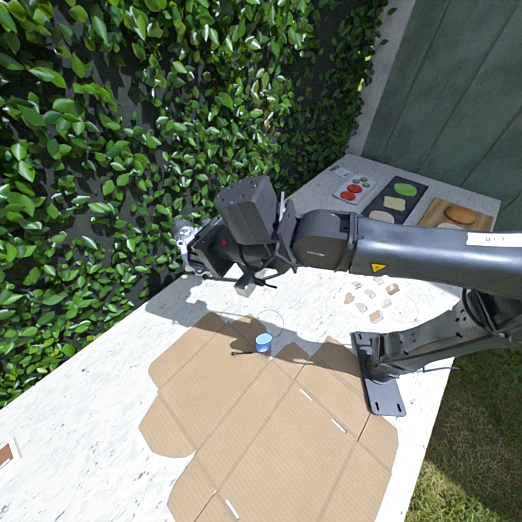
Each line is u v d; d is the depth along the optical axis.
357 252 0.226
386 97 1.054
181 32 0.422
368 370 0.514
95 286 0.576
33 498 0.409
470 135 0.937
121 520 0.389
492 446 0.977
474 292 0.281
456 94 0.896
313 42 0.721
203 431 0.465
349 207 0.959
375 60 0.990
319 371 0.535
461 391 1.122
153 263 0.719
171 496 0.404
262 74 0.603
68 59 0.358
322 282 0.708
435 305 0.646
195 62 0.495
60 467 0.435
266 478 0.417
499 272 0.196
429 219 0.873
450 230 0.222
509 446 0.971
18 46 0.297
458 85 0.878
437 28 0.835
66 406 0.502
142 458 0.441
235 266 0.758
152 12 0.405
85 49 0.367
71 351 0.584
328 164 1.224
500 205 1.002
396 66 0.968
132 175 0.501
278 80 0.715
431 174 1.111
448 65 0.865
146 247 0.653
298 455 0.437
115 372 0.546
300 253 0.266
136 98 0.454
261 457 0.436
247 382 0.523
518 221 0.992
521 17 0.704
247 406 0.492
